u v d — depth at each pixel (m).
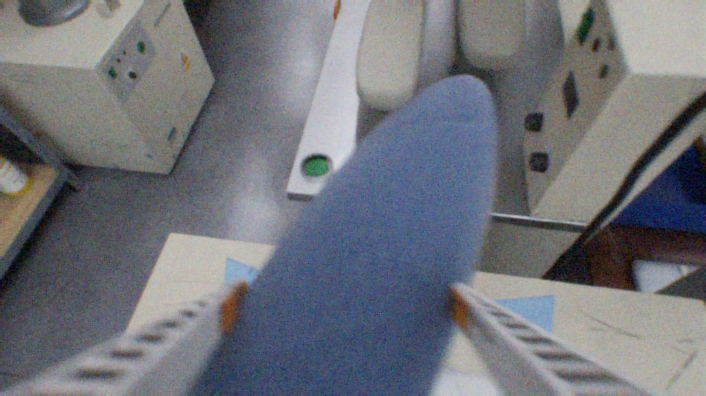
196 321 0.116
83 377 0.088
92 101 1.304
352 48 0.770
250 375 0.131
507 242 0.976
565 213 0.532
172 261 0.545
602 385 0.081
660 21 0.375
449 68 0.729
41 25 1.293
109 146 1.514
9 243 1.373
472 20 0.649
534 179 0.548
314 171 0.604
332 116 0.675
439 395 0.444
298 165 0.621
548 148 0.508
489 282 0.513
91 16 1.322
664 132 0.327
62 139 1.523
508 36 0.623
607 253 1.166
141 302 0.516
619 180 0.460
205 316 0.122
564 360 0.098
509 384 0.102
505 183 0.588
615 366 0.454
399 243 0.158
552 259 1.013
